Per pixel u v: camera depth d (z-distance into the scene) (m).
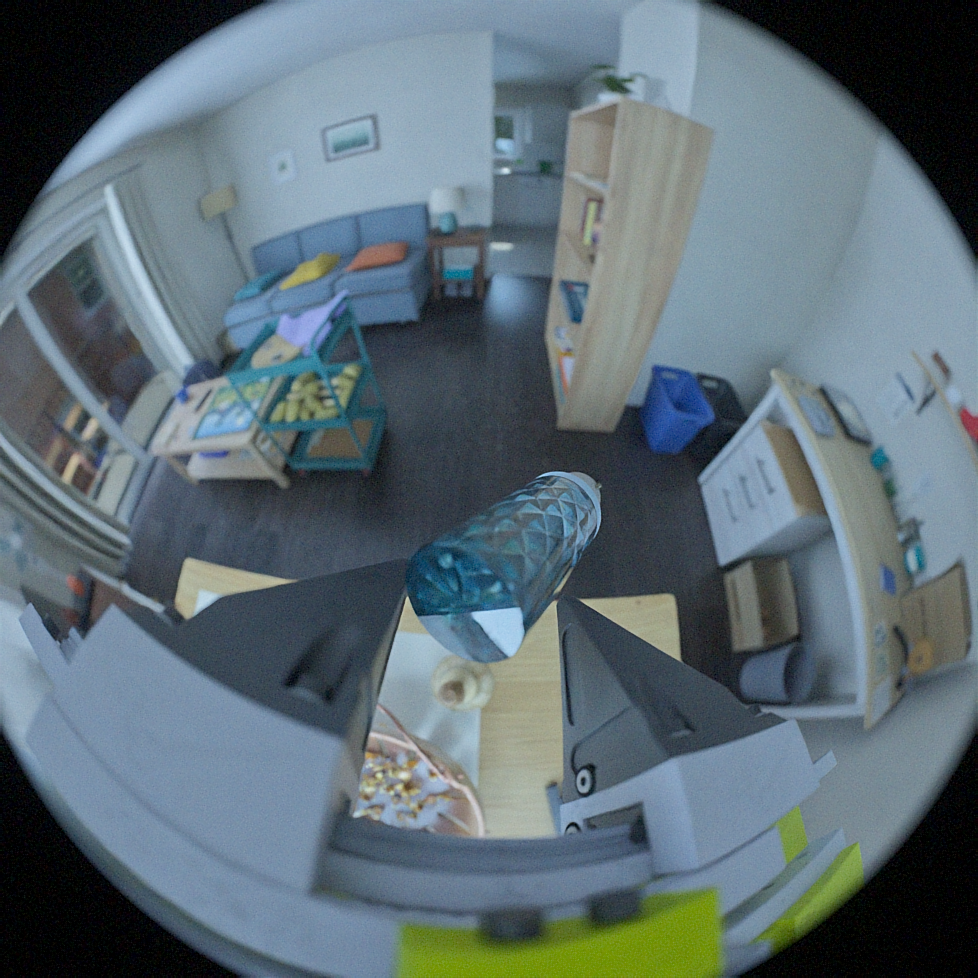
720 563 1.221
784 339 1.077
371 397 1.728
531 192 2.998
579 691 0.067
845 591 0.782
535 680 0.376
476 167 1.561
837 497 0.556
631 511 1.381
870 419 0.651
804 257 0.642
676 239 0.689
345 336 2.074
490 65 0.693
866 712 0.250
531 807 0.282
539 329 2.058
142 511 1.355
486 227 1.924
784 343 1.098
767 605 1.112
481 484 1.447
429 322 2.111
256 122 0.714
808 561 1.078
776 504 0.878
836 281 0.620
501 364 1.853
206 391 1.262
